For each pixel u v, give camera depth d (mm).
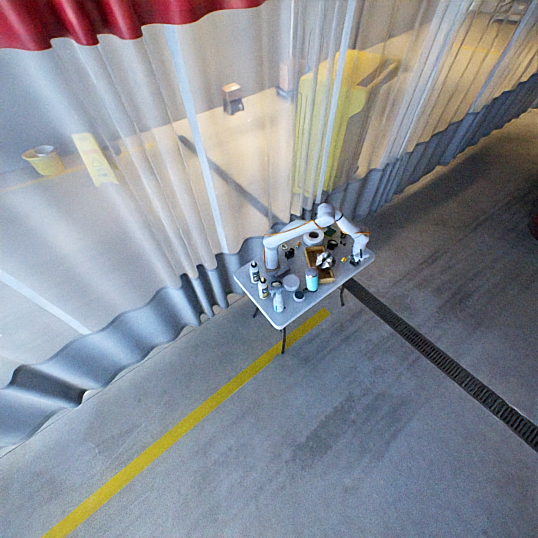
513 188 3467
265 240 1681
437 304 2542
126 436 2011
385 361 2242
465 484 1803
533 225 2529
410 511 1733
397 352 2284
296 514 1732
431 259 2860
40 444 2024
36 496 1862
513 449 1905
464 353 2271
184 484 1836
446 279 2704
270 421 2013
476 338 2344
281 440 1944
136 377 2248
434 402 2064
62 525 1774
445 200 3403
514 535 1682
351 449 1905
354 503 1753
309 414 2030
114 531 1739
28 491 1880
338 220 1487
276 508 1750
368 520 1712
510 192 3426
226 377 2207
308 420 2008
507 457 1881
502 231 3054
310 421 2004
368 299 2598
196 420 2040
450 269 2775
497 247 2923
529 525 1706
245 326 2469
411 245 2987
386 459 1872
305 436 1953
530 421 1997
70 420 2098
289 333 2410
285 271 1882
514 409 2039
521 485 1804
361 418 2008
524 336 2349
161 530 1726
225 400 2108
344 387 2131
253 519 1728
